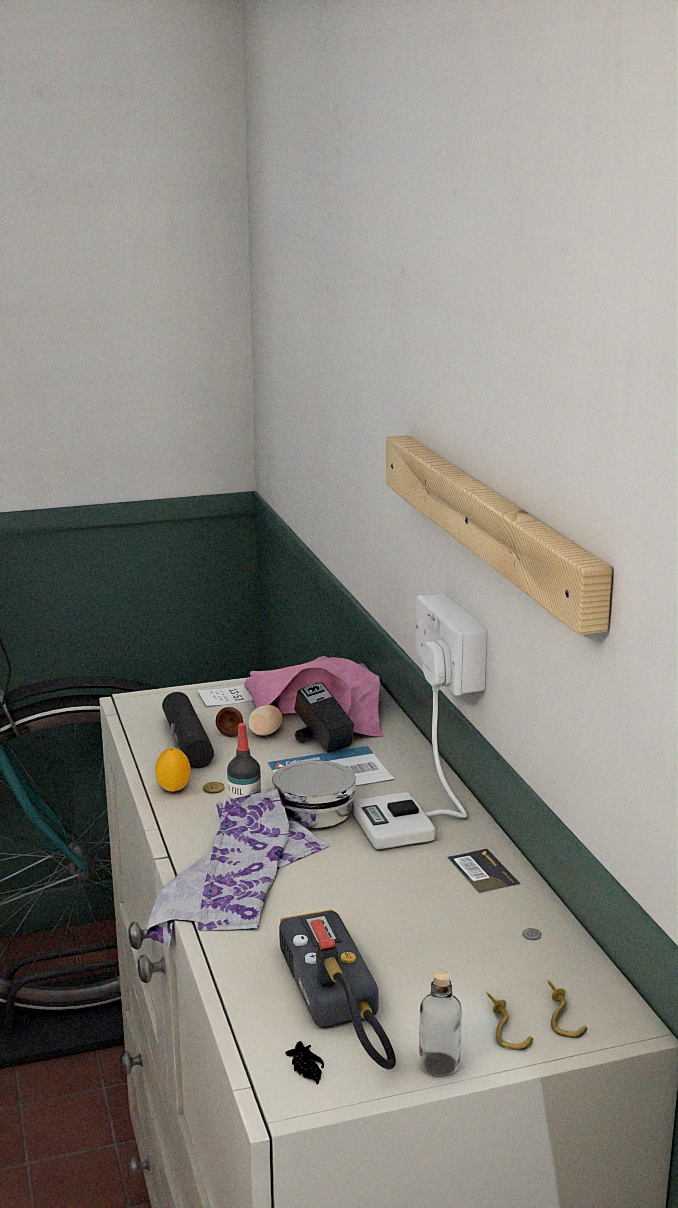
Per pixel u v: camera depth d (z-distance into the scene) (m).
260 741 1.927
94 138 2.502
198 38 2.498
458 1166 1.267
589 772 1.440
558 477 1.436
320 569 2.373
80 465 2.698
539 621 1.522
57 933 3.006
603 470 1.337
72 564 2.761
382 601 2.072
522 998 1.372
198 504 2.792
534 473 1.493
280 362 2.515
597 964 1.426
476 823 1.706
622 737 1.359
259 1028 1.328
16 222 2.510
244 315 2.697
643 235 1.216
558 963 1.427
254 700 2.021
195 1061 1.528
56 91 2.456
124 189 2.548
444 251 1.677
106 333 2.627
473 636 1.671
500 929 1.487
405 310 1.835
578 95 1.304
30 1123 2.445
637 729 1.327
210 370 2.713
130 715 2.010
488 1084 1.251
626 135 1.226
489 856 1.629
